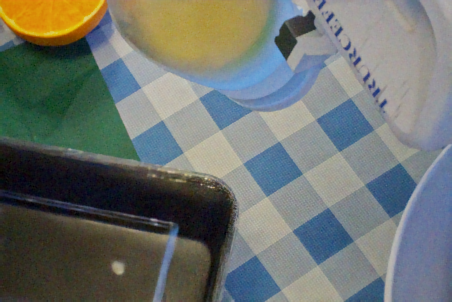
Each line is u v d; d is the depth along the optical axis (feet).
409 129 1.283
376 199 2.337
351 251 2.299
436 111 1.220
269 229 2.326
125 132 2.422
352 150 2.380
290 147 2.390
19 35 2.427
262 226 2.329
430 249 2.089
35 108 2.454
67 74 2.480
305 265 2.293
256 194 2.355
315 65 1.531
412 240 2.027
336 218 2.327
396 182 2.348
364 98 2.422
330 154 2.379
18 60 2.500
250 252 2.310
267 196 2.353
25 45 2.513
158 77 2.467
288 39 1.484
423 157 2.366
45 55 2.501
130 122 2.431
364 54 1.307
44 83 2.475
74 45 2.506
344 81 2.440
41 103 2.458
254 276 2.291
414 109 1.262
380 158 2.370
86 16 2.403
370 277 2.277
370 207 2.331
